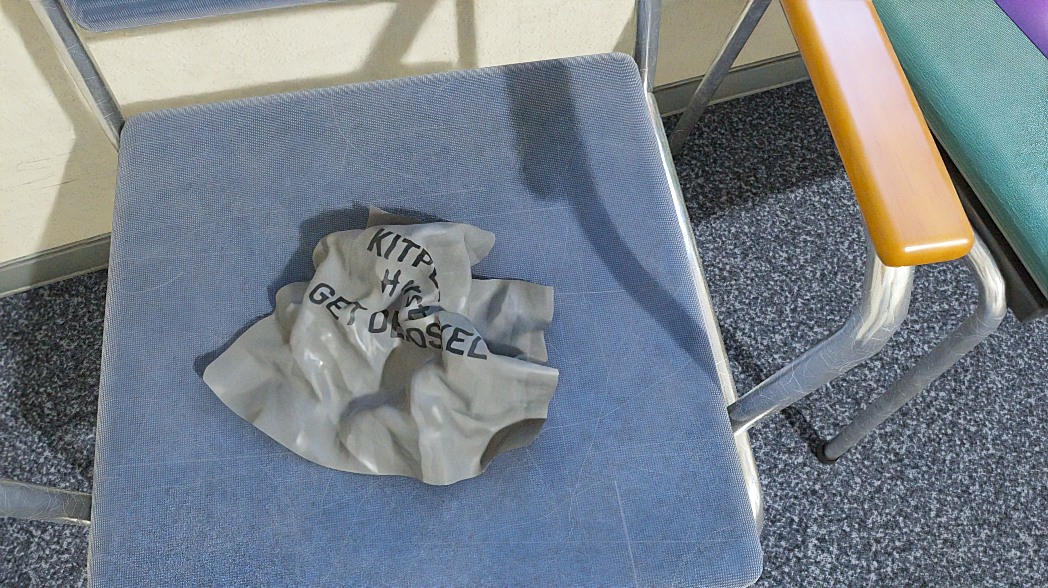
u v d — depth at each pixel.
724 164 1.143
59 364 1.020
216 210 0.565
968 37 0.630
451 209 0.564
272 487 0.483
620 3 0.945
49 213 0.959
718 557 0.465
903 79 0.353
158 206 0.566
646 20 0.606
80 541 0.927
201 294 0.537
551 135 0.590
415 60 0.926
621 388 0.508
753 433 0.979
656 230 0.556
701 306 0.583
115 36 0.759
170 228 0.559
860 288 1.060
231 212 0.564
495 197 0.568
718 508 0.477
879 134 0.339
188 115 0.600
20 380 1.011
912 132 0.340
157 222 0.561
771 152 1.151
